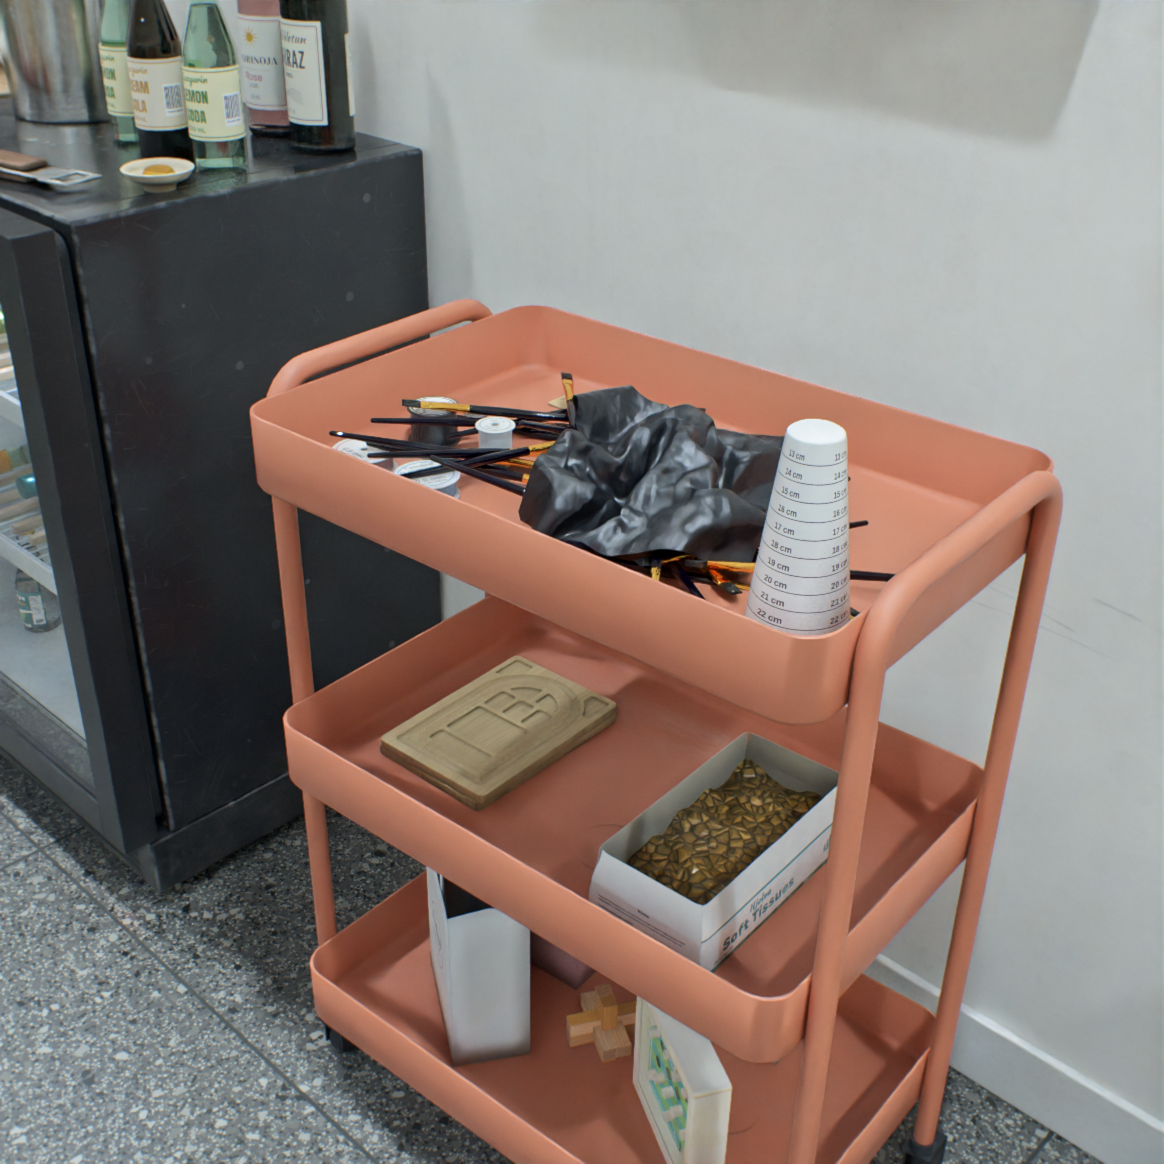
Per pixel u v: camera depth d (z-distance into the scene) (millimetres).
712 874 1202
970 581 1038
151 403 1535
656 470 1092
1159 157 1110
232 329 1576
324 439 1262
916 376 1335
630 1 1412
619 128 1480
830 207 1335
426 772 1350
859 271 1338
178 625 1669
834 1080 1442
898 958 1629
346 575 1839
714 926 1121
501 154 1615
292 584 1300
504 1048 1455
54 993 1694
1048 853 1426
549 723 1407
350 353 1257
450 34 1604
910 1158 1465
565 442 1143
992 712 1412
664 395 1354
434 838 1227
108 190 1498
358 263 1672
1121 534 1246
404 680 1463
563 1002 1528
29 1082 1580
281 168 1588
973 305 1268
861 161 1295
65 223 1405
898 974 1621
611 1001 1425
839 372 1395
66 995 1691
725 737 1424
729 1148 1369
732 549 1076
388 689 1447
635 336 1350
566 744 1386
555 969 1553
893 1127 1383
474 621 1522
